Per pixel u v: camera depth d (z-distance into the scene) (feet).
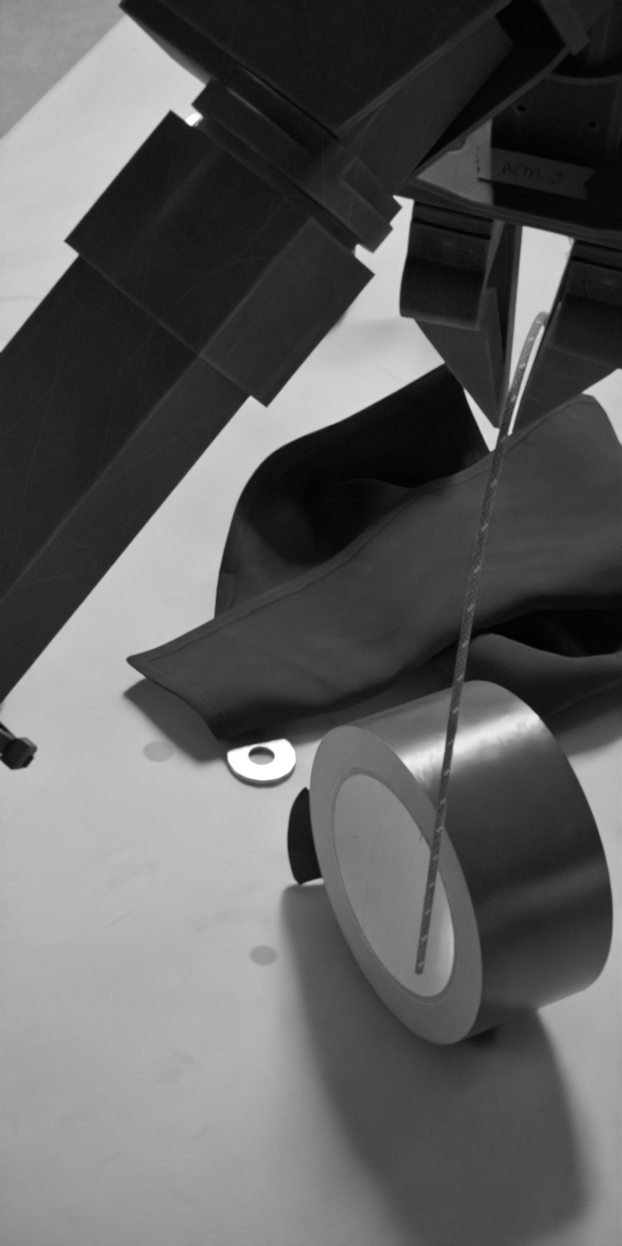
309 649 3.472
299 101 1.688
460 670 2.358
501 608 3.441
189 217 1.713
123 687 3.446
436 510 3.640
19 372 1.762
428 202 2.053
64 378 1.742
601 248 2.043
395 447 3.760
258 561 3.593
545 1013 3.085
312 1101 2.969
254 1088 2.978
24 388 1.756
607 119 1.955
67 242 1.766
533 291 4.165
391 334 4.056
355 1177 2.895
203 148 1.737
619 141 2.003
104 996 3.063
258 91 1.697
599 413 3.818
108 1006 3.052
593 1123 2.969
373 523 3.657
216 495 3.745
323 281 1.718
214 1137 2.923
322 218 1.704
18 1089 2.954
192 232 1.710
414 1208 2.868
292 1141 2.926
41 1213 2.831
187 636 3.491
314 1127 2.942
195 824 3.275
